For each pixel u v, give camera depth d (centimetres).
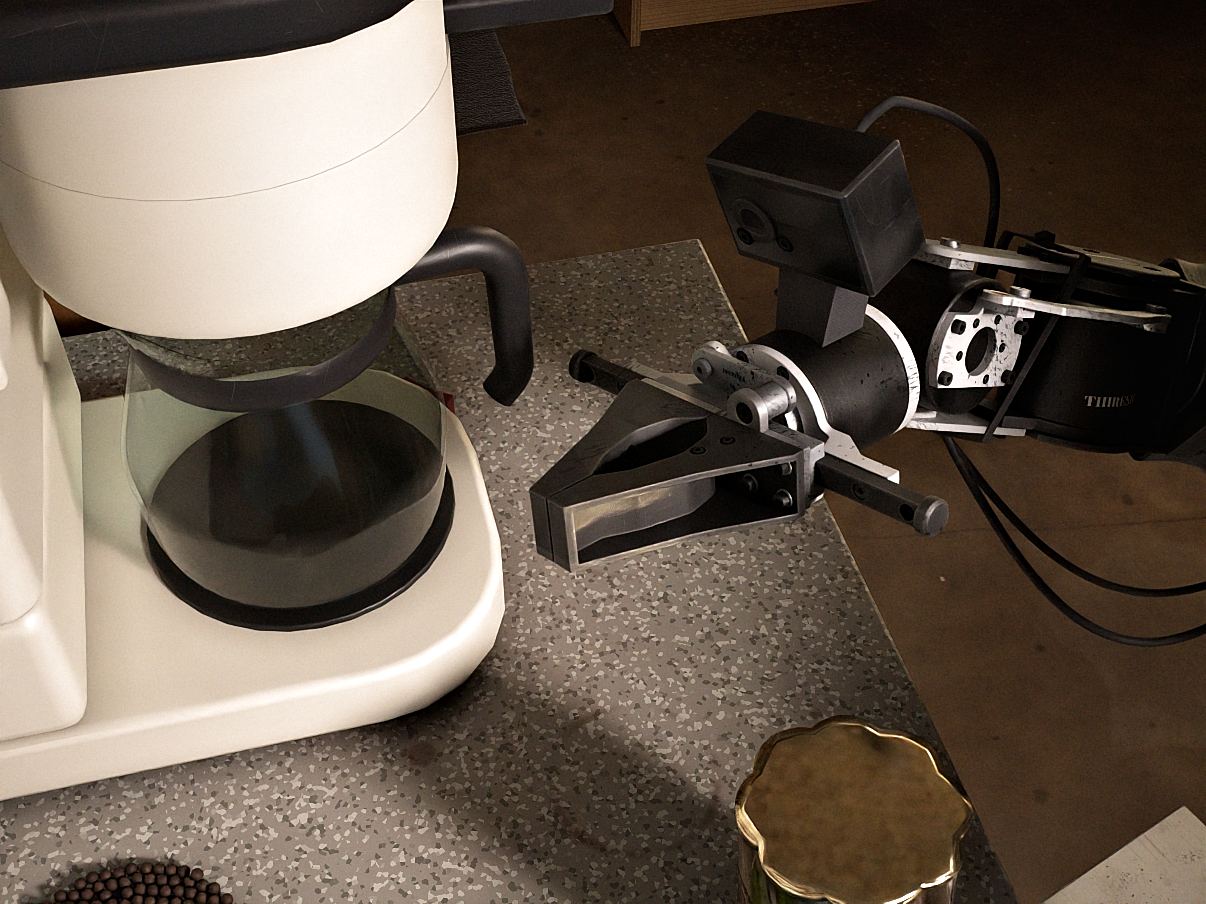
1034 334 62.0
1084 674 174.4
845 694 63.0
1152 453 65.3
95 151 42.1
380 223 47.0
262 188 43.5
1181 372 63.1
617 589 66.8
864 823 46.7
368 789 59.7
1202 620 180.0
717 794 59.6
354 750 60.9
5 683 53.4
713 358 54.6
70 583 57.4
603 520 50.4
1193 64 265.7
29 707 54.7
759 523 50.9
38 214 45.1
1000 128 251.5
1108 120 253.4
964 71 263.7
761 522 50.9
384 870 57.2
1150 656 176.2
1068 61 266.1
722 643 64.8
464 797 59.4
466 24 48.8
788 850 46.0
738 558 68.1
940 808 47.0
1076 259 60.0
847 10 277.8
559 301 80.4
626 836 58.3
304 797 59.4
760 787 47.8
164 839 58.1
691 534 50.4
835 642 64.8
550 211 235.0
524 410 74.6
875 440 56.0
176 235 44.1
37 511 53.6
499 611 63.5
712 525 50.8
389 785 59.8
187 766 60.4
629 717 62.1
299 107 42.3
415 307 80.0
